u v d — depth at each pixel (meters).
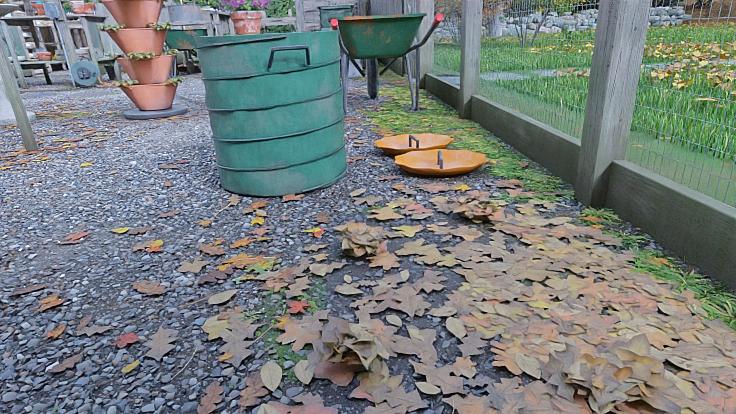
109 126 2.922
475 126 2.403
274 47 1.301
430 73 3.852
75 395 0.706
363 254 1.104
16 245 1.241
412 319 0.850
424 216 1.289
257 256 1.105
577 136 2.102
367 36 2.744
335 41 1.501
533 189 1.472
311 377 0.707
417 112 2.902
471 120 2.598
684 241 1.013
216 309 0.902
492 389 0.670
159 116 3.118
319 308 0.899
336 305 0.906
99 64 5.732
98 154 2.208
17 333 0.868
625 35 1.145
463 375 0.712
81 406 0.690
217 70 1.403
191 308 0.916
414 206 1.372
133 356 0.792
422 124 2.535
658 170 1.588
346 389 0.692
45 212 1.493
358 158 1.909
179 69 7.061
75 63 5.257
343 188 1.576
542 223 1.211
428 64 3.886
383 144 2.026
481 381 0.689
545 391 0.663
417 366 0.721
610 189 1.281
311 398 0.668
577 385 0.672
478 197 1.292
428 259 1.051
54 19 5.195
